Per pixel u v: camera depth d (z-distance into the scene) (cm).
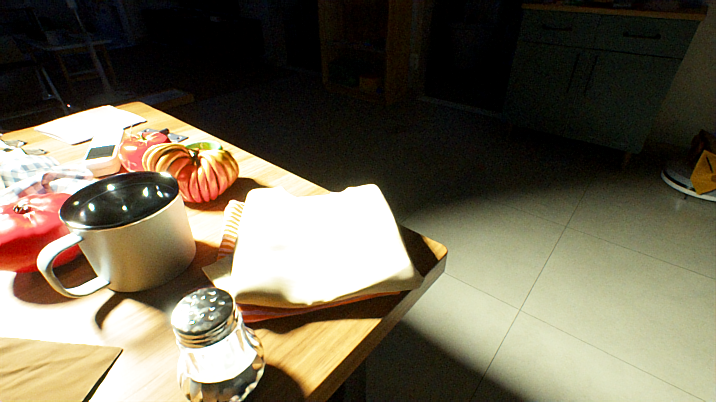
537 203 183.2
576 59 192.7
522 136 250.1
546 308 129.1
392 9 262.7
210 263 41.4
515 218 172.9
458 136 250.4
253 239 38.9
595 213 176.1
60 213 34.3
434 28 385.5
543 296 133.7
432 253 42.7
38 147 66.3
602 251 153.7
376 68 323.9
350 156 226.1
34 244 36.7
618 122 197.1
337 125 266.9
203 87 342.9
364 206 45.9
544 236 161.9
